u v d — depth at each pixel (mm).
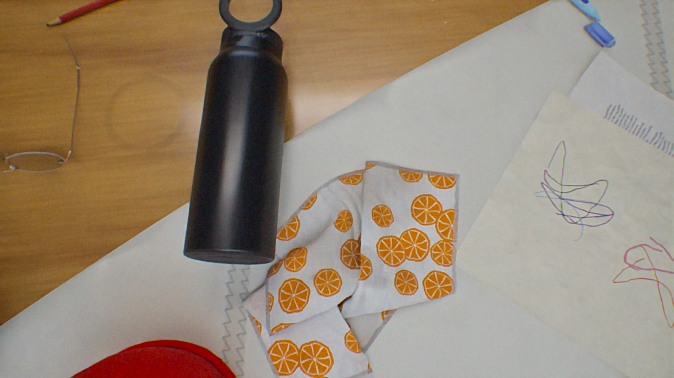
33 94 456
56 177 436
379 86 460
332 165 439
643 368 394
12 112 452
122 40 472
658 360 395
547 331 403
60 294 408
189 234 350
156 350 348
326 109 454
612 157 441
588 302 408
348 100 456
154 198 431
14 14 479
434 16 480
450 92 458
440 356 397
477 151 443
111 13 479
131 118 451
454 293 410
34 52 468
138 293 409
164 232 423
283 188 433
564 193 432
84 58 466
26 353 396
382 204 421
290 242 420
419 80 461
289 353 396
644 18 480
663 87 461
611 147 444
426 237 421
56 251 418
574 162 440
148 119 450
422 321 404
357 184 433
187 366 336
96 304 407
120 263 415
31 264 415
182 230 423
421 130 448
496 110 454
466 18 480
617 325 403
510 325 404
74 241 421
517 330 403
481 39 473
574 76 463
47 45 470
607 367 396
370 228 408
